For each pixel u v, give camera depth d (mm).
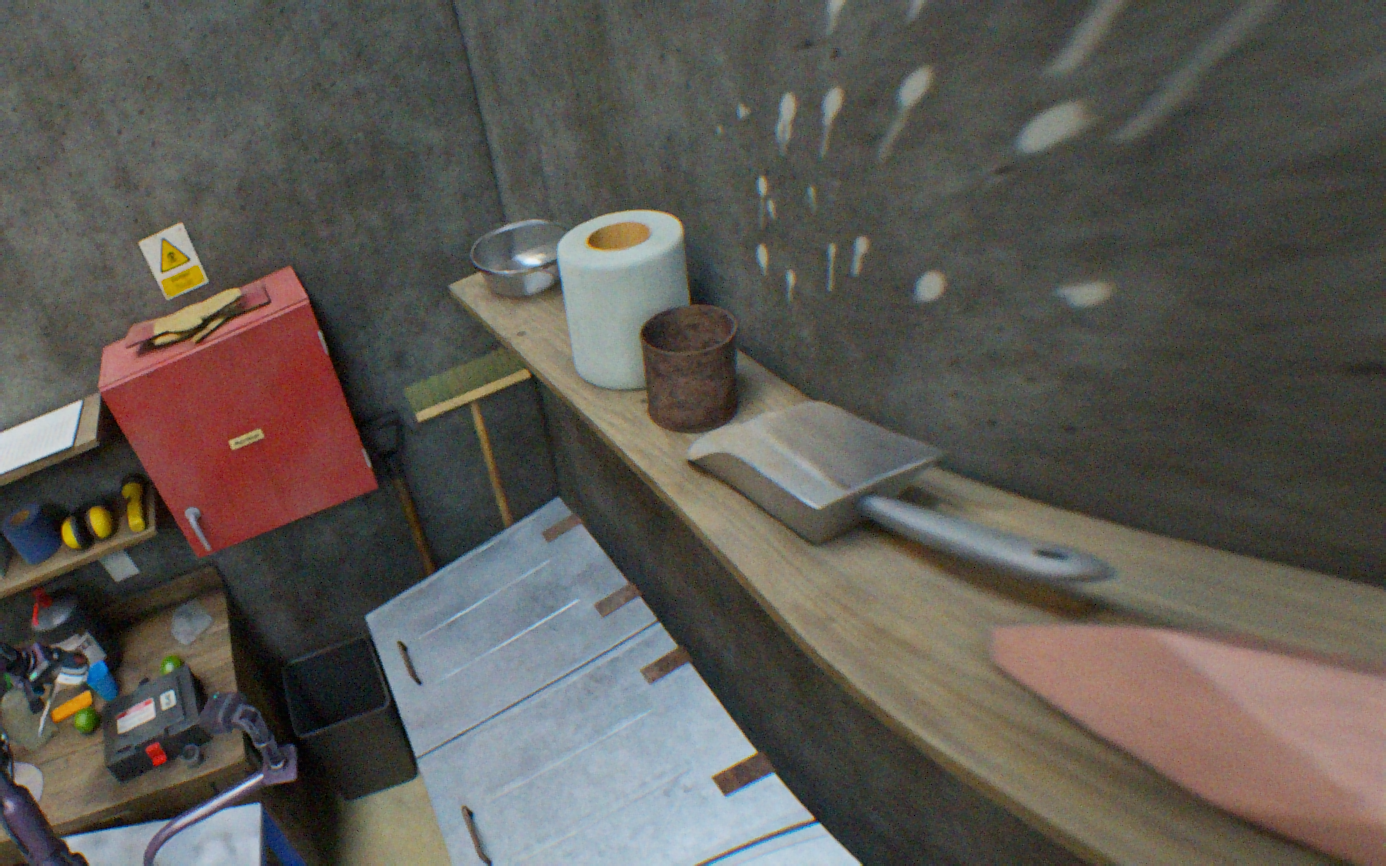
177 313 1654
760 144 776
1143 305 583
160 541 2111
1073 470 651
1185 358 585
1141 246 573
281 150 1576
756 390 905
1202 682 506
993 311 633
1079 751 542
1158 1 545
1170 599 604
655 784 1267
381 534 2188
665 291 911
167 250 1659
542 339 1188
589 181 1227
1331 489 589
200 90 1497
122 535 1838
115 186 1579
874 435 691
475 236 1725
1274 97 533
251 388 1605
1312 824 492
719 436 870
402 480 2039
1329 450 580
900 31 622
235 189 1609
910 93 625
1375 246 536
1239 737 498
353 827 2338
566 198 1344
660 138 963
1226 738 500
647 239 915
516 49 1275
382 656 1882
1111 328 596
